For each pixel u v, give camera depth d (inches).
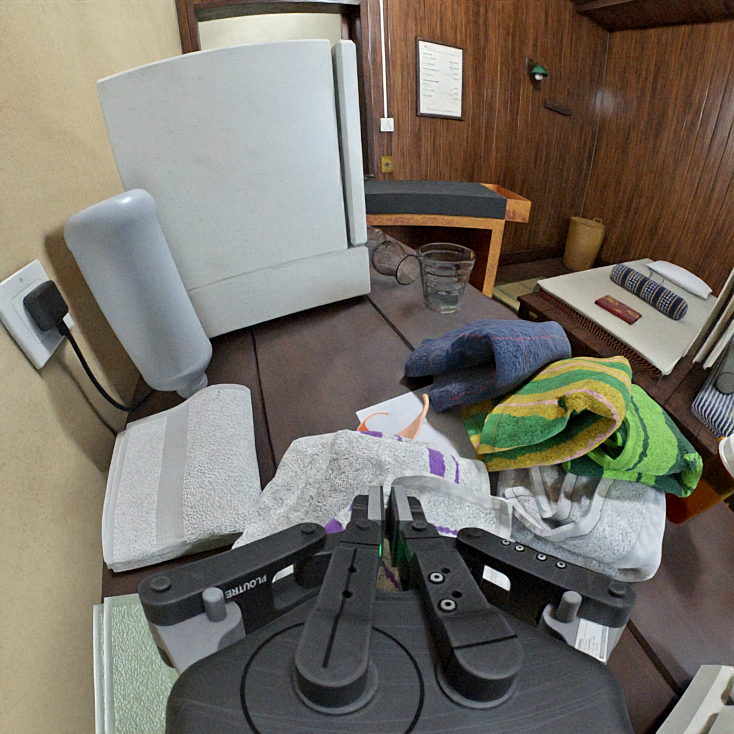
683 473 5.49
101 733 1.99
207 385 12.04
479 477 7.62
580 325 52.72
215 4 26.63
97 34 7.57
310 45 7.59
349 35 44.44
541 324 10.10
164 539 6.13
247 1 28.54
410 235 68.31
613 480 6.38
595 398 5.87
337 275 15.36
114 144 6.86
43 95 5.16
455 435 9.66
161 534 6.19
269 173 10.68
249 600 2.25
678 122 48.93
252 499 7.26
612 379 6.43
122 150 7.18
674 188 62.03
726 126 36.08
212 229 11.10
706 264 61.27
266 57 7.36
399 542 3.59
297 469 7.28
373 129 58.40
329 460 6.23
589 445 6.02
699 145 46.68
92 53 7.69
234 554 2.53
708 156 45.76
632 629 4.17
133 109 6.41
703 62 31.38
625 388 6.28
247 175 10.34
